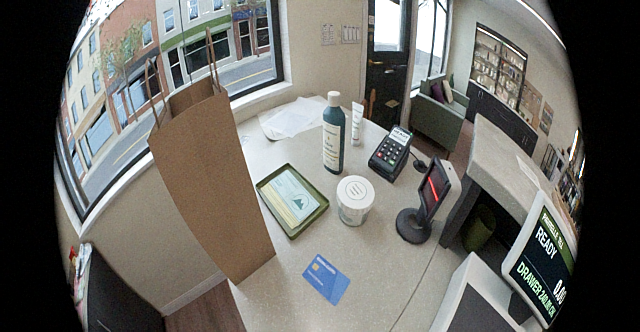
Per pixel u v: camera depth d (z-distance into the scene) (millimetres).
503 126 2135
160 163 127
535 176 145
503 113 2047
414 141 2321
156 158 121
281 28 779
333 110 403
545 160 1125
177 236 734
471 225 274
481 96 2476
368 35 1134
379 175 485
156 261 649
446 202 252
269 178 487
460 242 306
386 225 371
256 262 303
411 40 1543
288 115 782
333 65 1034
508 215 248
